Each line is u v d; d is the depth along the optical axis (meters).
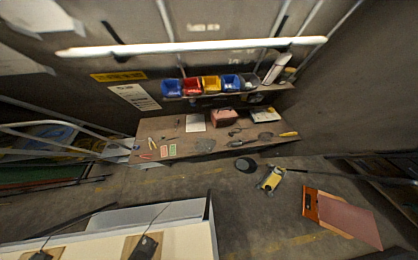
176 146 0.771
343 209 0.912
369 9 0.398
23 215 1.147
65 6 0.291
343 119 0.544
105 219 0.964
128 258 0.479
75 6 0.294
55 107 0.659
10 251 0.511
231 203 1.200
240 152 1.601
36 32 0.331
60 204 1.207
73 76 0.484
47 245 0.522
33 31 0.328
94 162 1.379
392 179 0.491
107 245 0.519
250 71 0.615
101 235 0.543
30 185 0.869
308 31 0.450
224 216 1.128
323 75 0.585
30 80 0.473
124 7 0.309
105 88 0.577
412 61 0.343
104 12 0.312
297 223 1.088
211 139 0.807
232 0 0.328
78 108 0.699
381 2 0.372
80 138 1.188
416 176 0.868
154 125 0.903
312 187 1.296
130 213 0.989
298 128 0.818
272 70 0.522
